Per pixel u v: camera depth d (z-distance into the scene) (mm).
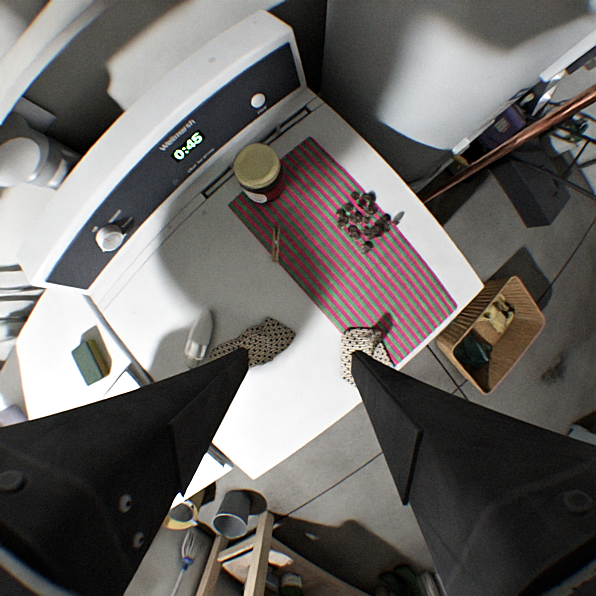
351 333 568
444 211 1436
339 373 583
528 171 1089
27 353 610
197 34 433
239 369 109
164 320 587
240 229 567
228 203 564
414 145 645
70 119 394
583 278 1423
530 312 1299
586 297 1432
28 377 616
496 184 1408
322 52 767
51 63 264
